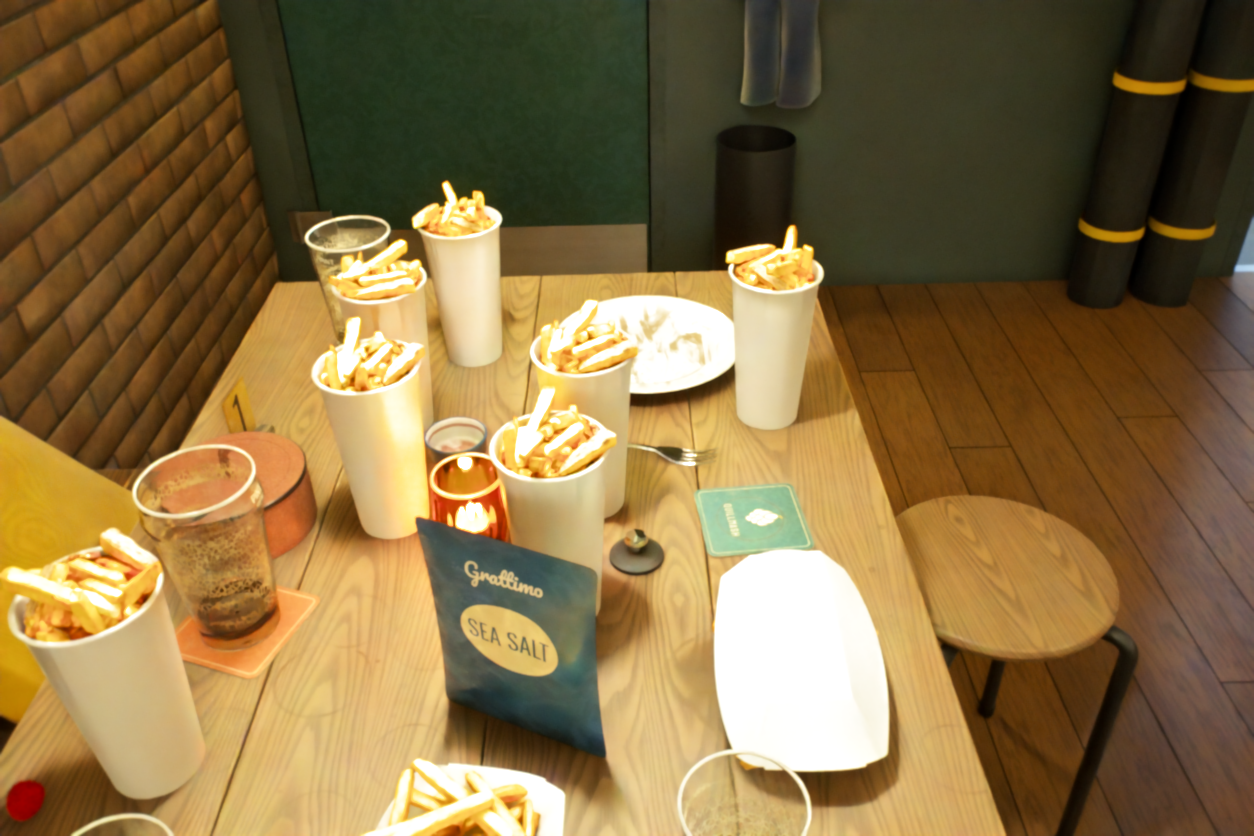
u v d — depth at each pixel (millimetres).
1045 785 1568
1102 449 2265
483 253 1096
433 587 706
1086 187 2771
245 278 2639
